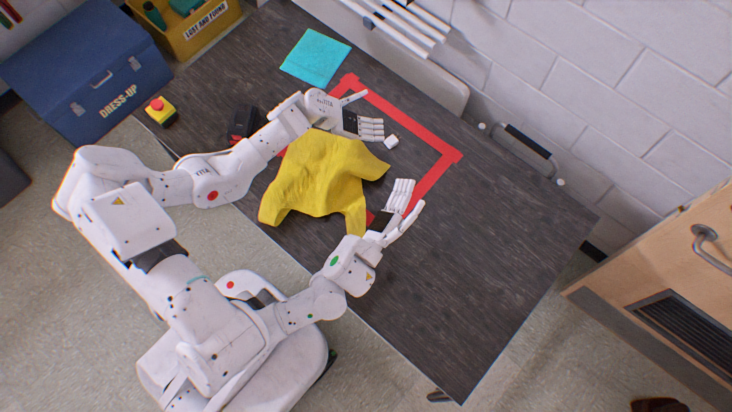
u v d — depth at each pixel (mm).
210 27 2759
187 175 1209
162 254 898
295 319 1153
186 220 2424
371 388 2125
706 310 1584
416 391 2118
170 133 1673
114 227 793
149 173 1114
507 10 1585
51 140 2602
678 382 2116
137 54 2438
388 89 1727
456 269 1485
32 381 2150
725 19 1136
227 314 899
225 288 1913
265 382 1783
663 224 1436
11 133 2622
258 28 1835
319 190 1578
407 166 1615
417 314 1437
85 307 2270
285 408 1778
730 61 1199
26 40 2516
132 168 1050
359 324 2227
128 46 2378
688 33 1222
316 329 1856
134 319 2247
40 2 2451
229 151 1320
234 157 1282
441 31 1892
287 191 1566
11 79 2317
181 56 2729
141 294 896
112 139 2599
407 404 2099
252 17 1855
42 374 2161
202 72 1764
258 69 1766
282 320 1153
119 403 2114
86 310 2265
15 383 2148
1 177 2326
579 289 2082
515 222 1538
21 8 2398
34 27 2506
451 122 1674
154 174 1145
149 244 814
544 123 1864
